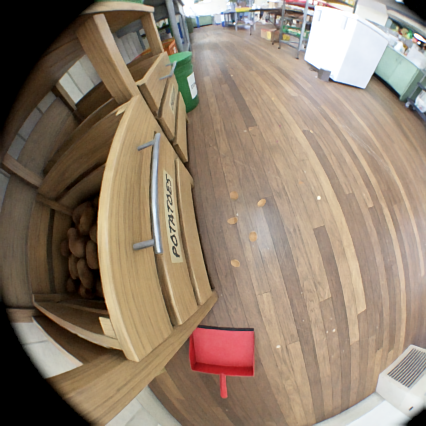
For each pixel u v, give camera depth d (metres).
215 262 0.546
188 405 0.304
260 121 0.743
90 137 0.178
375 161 0.687
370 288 0.496
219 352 0.436
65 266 0.247
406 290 0.466
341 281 0.515
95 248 0.269
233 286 0.521
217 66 1.025
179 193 0.377
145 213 0.193
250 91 0.844
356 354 0.396
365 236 0.565
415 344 0.310
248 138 0.705
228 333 0.464
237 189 0.626
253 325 0.477
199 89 0.874
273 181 0.636
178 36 0.409
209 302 0.399
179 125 0.474
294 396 0.341
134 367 0.070
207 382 0.380
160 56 0.275
